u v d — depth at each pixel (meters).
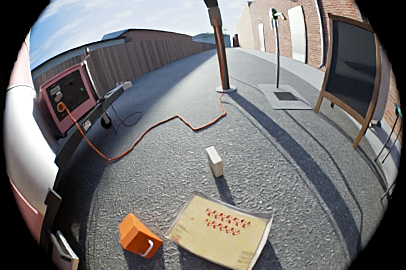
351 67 0.302
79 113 0.622
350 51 0.251
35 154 0.146
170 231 0.319
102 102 0.848
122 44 3.600
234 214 0.341
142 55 4.974
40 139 0.207
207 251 0.254
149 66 5.639
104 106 0.875
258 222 0.298
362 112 0.295
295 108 0.844
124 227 0.332
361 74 0.231
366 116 0.260
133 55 4.380
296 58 3.243
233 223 0.316
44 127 0.278
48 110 0.360
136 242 0.256
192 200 0.424
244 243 0.254
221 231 0.302
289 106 0.882
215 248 0.259
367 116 0.251
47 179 0.181
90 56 2.360
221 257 0.231
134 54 4.428
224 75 1.226
